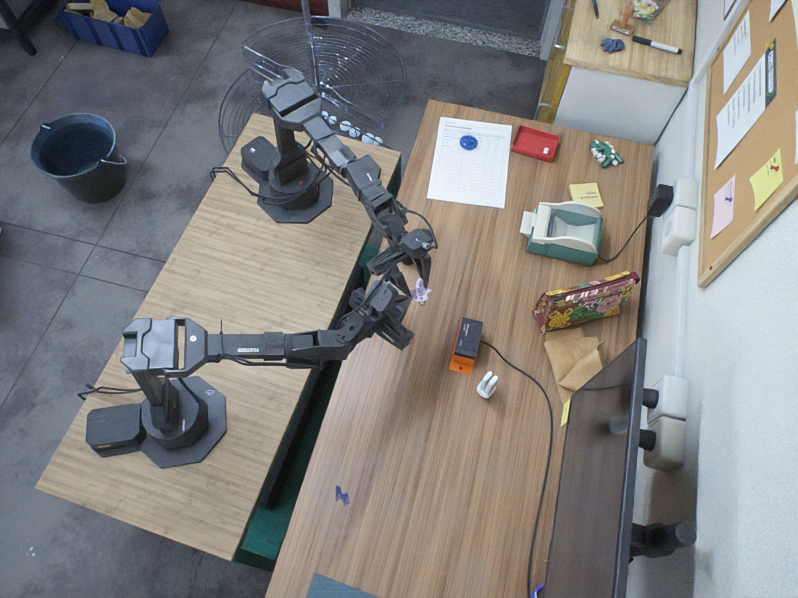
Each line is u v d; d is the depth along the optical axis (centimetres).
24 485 199.4
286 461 182.9
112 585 186.4
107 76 283.6
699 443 104.9
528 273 153.9
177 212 249.5
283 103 125.1
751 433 88.7
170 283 154.5
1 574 187.3
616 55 164.6
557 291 137.0
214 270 156.4
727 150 120.2
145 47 284.2
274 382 142.9
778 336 87.8
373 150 175.3
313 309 151.8
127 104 275.9
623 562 80.6
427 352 143.6
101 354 220.7
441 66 290.1
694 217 133.1
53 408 211.3
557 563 103.9
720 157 122.9
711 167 128.0
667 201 138.0
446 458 132.4
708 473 98.9
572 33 168.3
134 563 189.3
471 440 134.3
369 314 113.0
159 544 191.9
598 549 88.0
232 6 307.0
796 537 72.7
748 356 95.1
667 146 170.6
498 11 289.8
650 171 169.4
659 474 119.1
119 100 276.9
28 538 192.1
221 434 136.2
